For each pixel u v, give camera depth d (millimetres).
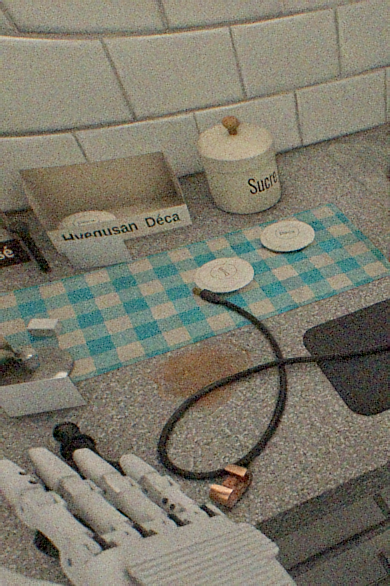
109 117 747
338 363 585
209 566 258
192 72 757
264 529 479
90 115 737
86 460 319
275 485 492
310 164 858
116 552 252
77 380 575
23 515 276
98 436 530
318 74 832
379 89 891
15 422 542
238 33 755
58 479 297
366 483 512
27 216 765
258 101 815
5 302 652
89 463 318
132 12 701
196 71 758
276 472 501
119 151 774
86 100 727
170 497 316
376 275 682
